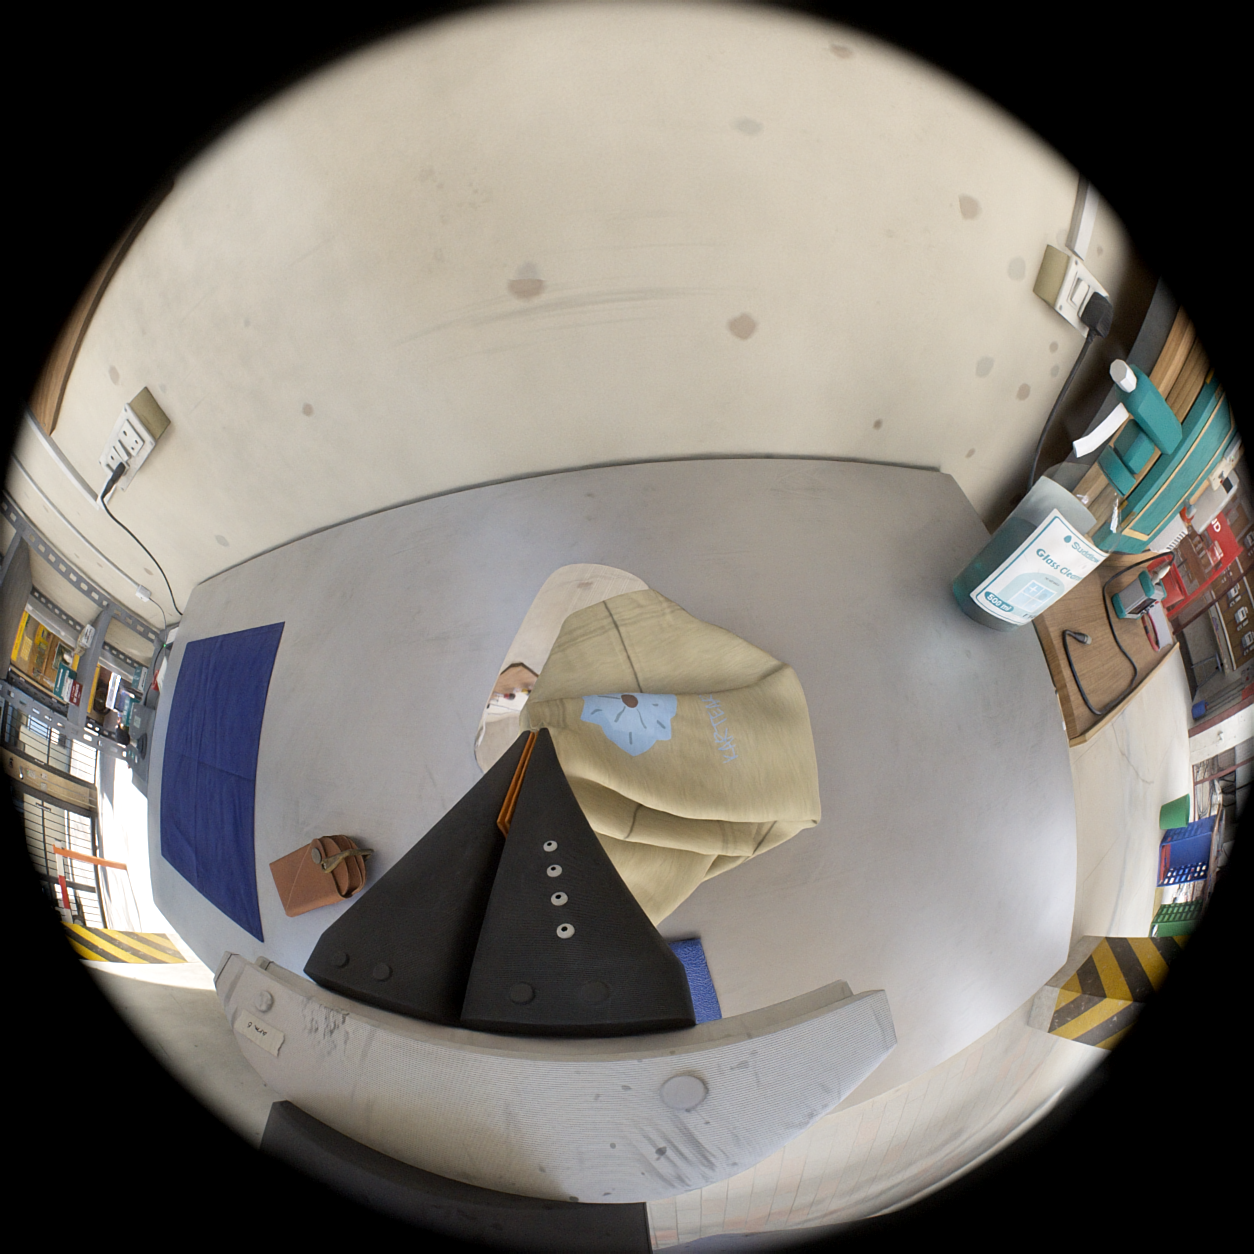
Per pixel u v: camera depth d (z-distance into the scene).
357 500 0.336
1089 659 0.231
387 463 0.303
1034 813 0.154
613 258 0.168
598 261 0.170
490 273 0.166
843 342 0.218
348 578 0.304
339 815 0.204
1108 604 0.256
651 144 0.086
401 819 0.205
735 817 0.176
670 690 0.225
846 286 0.170
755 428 0.313
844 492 0.305
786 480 0.313
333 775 0.218
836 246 0.140
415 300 0.169
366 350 0.192
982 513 0.398
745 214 0.132
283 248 0.077
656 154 0.093
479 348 0.221
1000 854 0.149
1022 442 0.258
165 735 0.232
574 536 0.297
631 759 0.175
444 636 0.265
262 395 0.181
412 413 0.261
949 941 0.129
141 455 0.114
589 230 0.147
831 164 0.077
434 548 0.307
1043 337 0.122
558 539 0.297
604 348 0.237
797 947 0.154
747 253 0.161
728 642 0.237
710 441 0.329
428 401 0.254
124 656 0.521
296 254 0.089
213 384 0.139
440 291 0.169
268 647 0.277
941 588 0.253
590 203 0.127
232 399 0.165
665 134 0.078
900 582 0.258
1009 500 0.361
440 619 0.272
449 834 0.084
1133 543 0.153
